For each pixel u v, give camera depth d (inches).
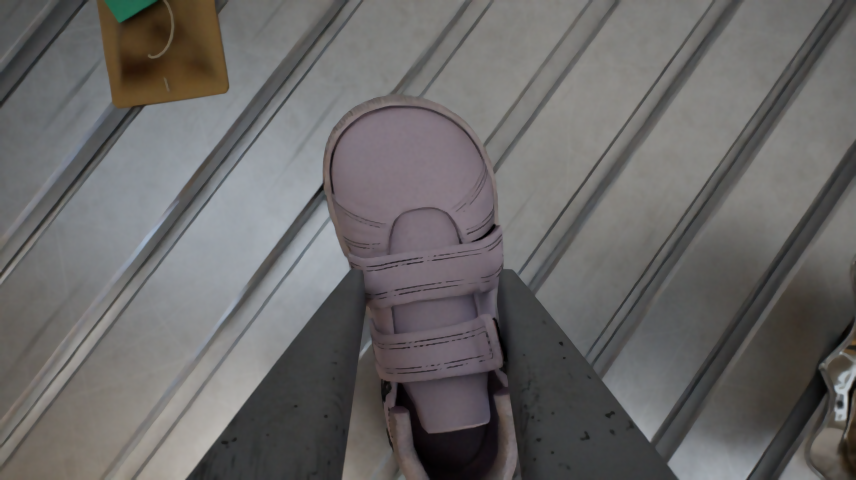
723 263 8.52
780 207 8.61
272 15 8.19
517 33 8.43
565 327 8.32
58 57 7.96
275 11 8.19
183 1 7.91
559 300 8.32
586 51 8.49
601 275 8.38
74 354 8.28
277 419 4.67
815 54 8.97
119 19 7.65
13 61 8.03
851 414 8.12
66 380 8.26
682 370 8.41
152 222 7.97
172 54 7.79
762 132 8.83
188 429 7.90
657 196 8.48
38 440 7.76
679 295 8.45
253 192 8.08
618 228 8.43
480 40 8.39
